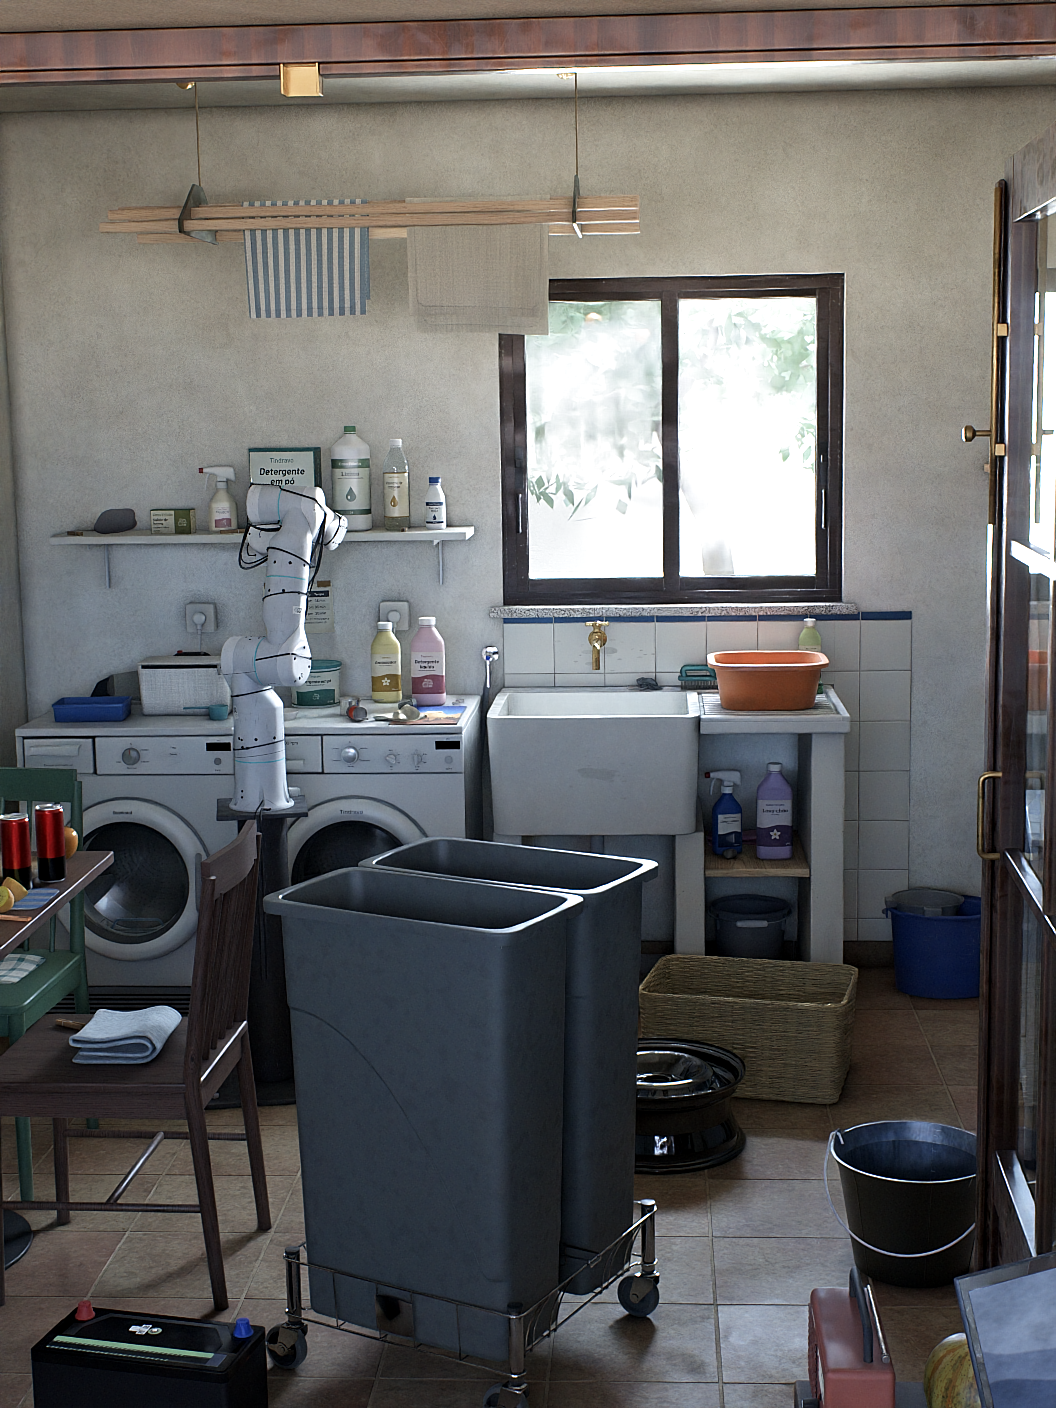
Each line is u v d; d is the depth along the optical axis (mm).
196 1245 4098
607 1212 3601
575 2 1965
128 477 5887
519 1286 3343
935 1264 3832
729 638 5851
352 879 3606
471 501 5837
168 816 5356
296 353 5800
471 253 4665
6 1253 4052
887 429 5732
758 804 5539
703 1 1971
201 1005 3711
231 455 5858
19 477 5907
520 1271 3340
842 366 5749
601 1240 3594
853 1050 5231
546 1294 3425
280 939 4982
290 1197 4335
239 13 1992
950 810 5895
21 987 4362
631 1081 3639
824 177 5633
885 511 5769
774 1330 3687
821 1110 4802
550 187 5683
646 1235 3708
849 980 5101
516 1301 3341
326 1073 3423
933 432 5726
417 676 5621
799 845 5729
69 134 5740
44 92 5371
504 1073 3246
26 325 5834
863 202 5637
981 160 5600
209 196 5744
